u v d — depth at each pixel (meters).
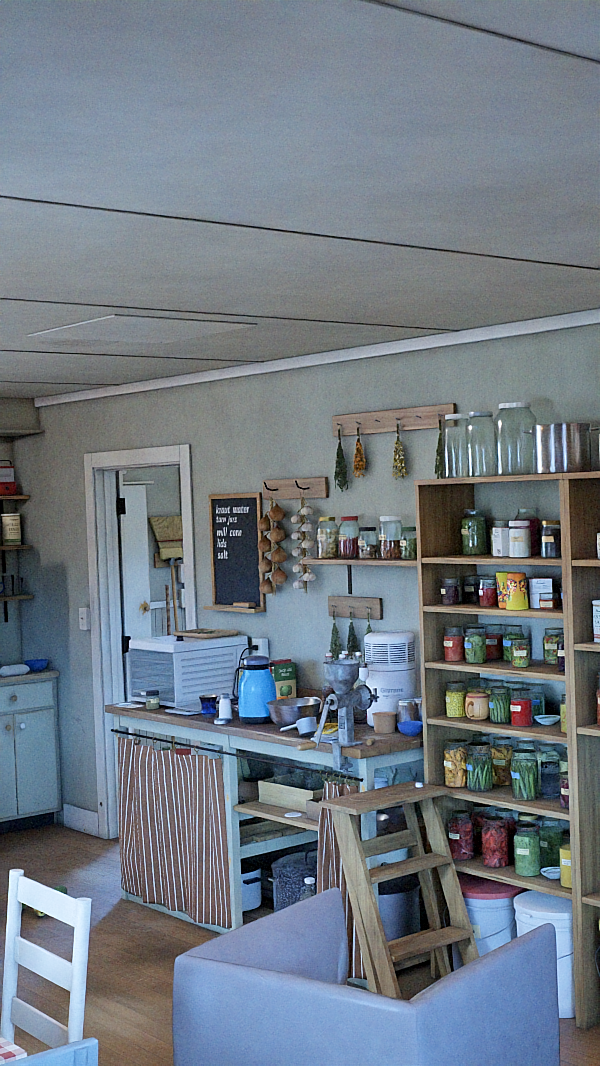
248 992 3.213
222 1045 3.256
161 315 4.611
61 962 3.198
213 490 6.670
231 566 6.572
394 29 1.856
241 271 3.780
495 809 5.222
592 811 4.692
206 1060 3.288
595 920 4.701
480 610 4.952
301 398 6.131
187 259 3.562
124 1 1.717
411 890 5.336
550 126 2.381
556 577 5.060
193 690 6.223
